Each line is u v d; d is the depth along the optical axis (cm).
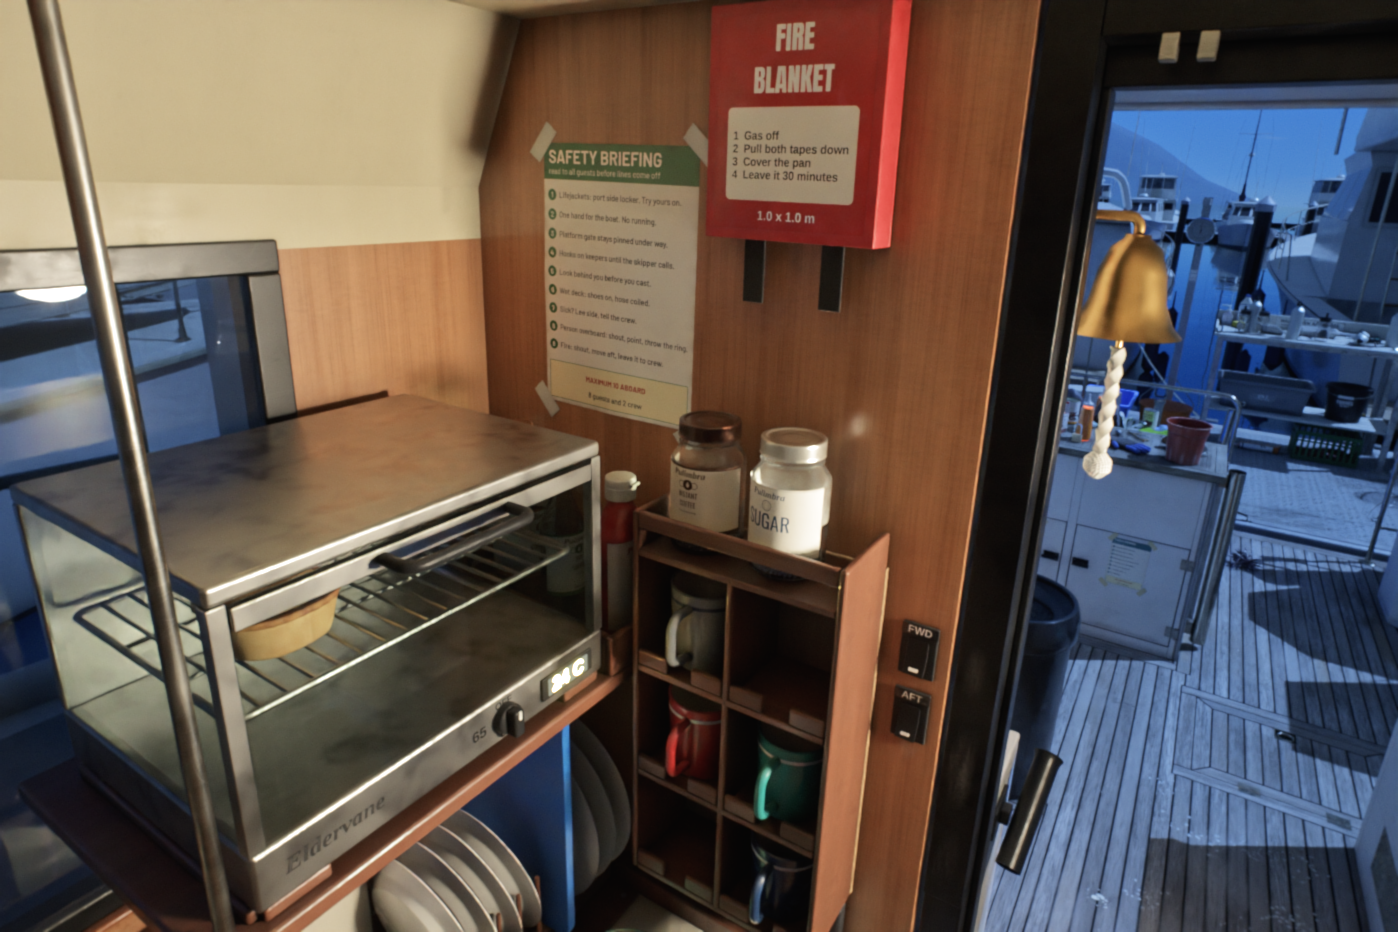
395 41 77.1
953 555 74.9
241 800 51.1
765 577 75.7
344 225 82.7
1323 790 258.2
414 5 76.5
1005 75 62.9
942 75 65.4
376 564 56.5
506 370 101.2
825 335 76.6
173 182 68.6
